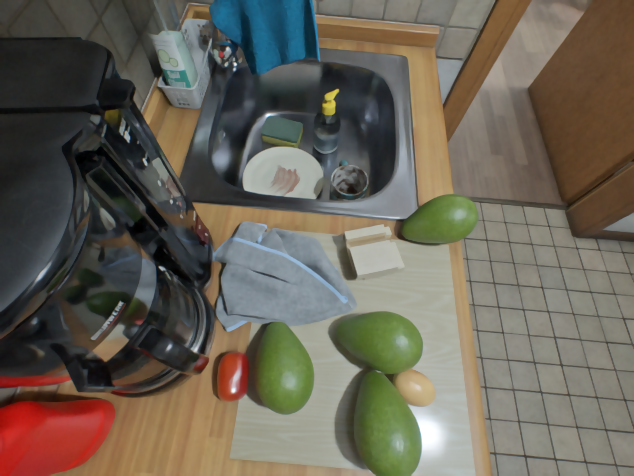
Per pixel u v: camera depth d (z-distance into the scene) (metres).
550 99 1.810
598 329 1.375
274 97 0.833
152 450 0.409
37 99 0.216
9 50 0.233
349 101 0.829
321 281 0.490
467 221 0.487
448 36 0.783
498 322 1.369
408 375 0.422
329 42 0.784
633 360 1.325
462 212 0.485
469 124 1.872
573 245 1.549
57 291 0.182
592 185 1.512
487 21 0.741
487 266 1.481
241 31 0.657
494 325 1.363
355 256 0.492
